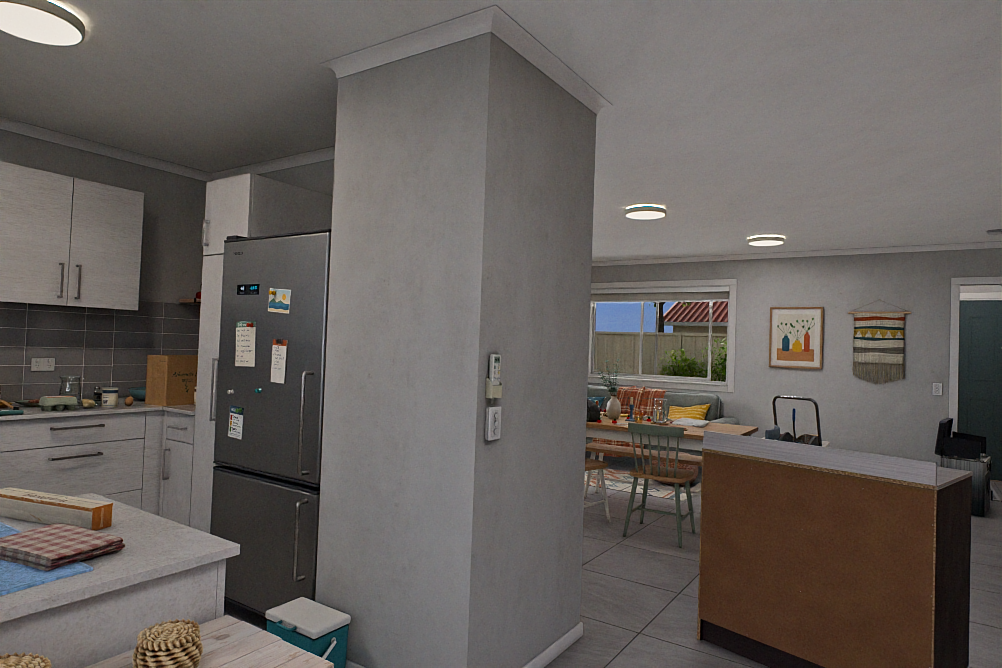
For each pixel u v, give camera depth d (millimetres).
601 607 3151
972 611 3276
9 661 858
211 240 3386
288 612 2351
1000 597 3488
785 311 6786
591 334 8184
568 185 2670
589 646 2731
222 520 2955
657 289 7617
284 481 2758
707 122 3083
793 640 2517
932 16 2066
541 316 2494
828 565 2431
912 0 1978
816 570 2463
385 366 2378
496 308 2223
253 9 2181
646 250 7021
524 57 2347
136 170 4018
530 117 2397
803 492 2514
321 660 1069
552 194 2553
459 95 2231
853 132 3145
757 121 3045
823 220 5167
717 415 6854
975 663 2707
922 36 2195
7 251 3187
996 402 7001
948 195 4256
